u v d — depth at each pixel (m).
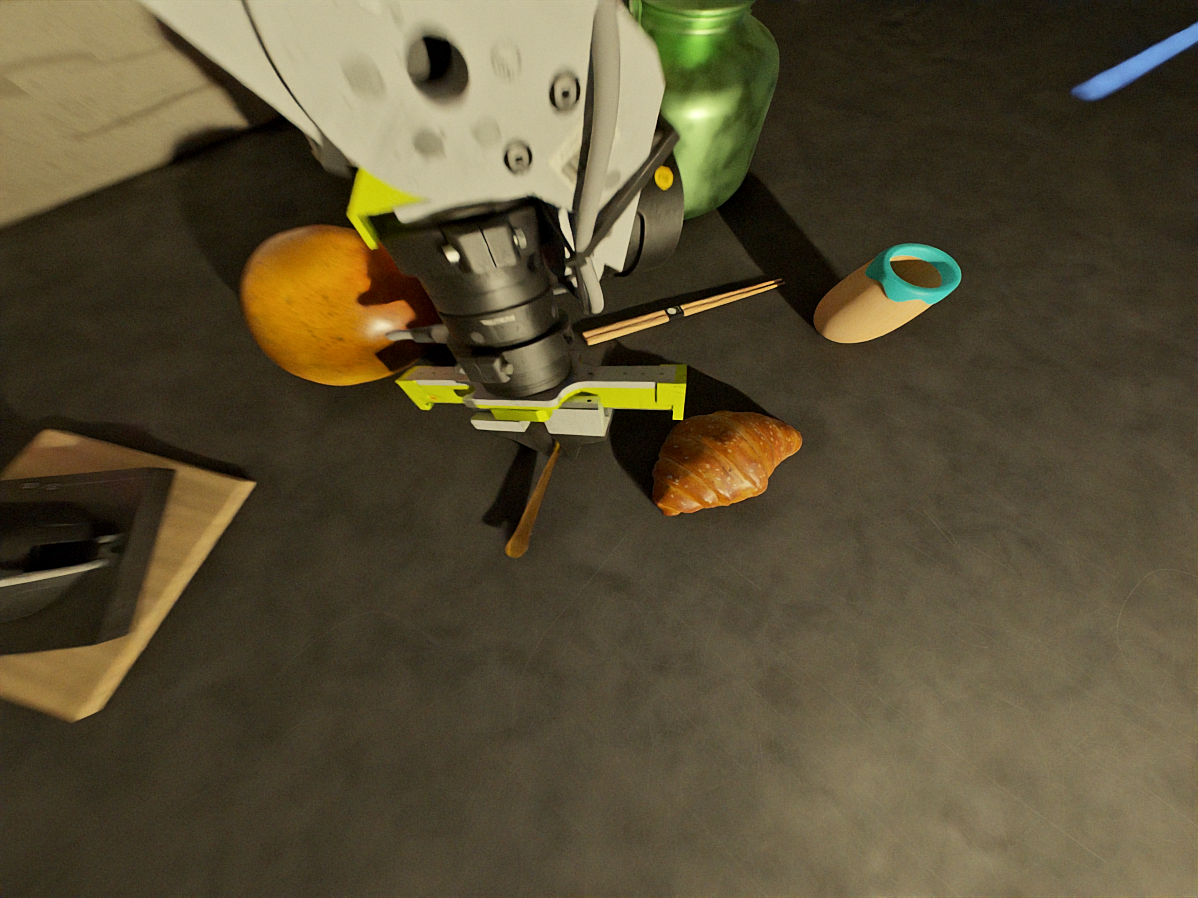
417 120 0.067
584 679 0.222
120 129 0.357
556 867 0.191
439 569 0.244
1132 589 0.241
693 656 0.226
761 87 0.260
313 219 0.364
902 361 0.305
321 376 0.237
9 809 0.199
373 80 0.059
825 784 0.204
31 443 0.276
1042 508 0.260
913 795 0.202
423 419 0.284
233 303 0.325
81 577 0.219
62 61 0.309
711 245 0.352
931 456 0.274
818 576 0.243
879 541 0.252
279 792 0.202
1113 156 0.402
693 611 0.235
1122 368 0.303
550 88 0.071
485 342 0.144
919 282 0.264
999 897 0.187
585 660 0.225
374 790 0.202
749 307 0.325
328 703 0.217
